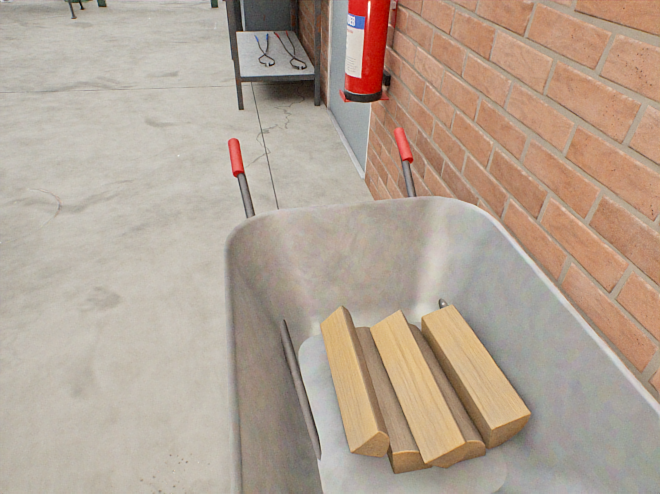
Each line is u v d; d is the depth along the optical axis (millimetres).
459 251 1062
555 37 854
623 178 736
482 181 1152
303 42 3588
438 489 788
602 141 770
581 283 851
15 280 1642
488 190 1129
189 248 1808
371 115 2022
